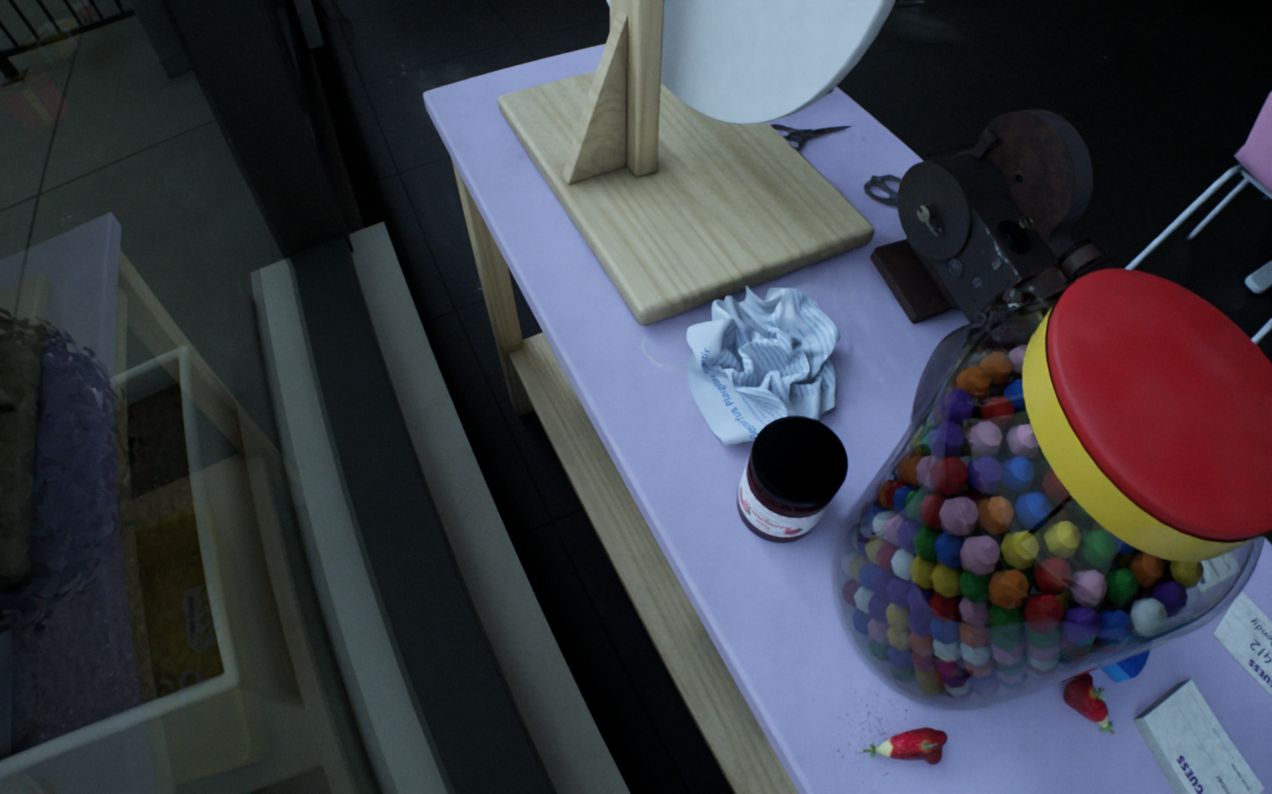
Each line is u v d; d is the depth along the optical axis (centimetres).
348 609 75.2
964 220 47.8
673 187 65.2
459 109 77.9
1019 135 45.5
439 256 168.3
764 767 86.0
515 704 68.9
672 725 109.2
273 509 79.7
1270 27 297.7
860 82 219.4
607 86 57.7
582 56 84.9
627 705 111.0
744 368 54.1
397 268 105.0
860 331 59.4
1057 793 37.7
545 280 62.2
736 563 47.7
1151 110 228.7
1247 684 40.8
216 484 75.4
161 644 65.2
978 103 217.3
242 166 57.8
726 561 47.7
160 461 78.1
